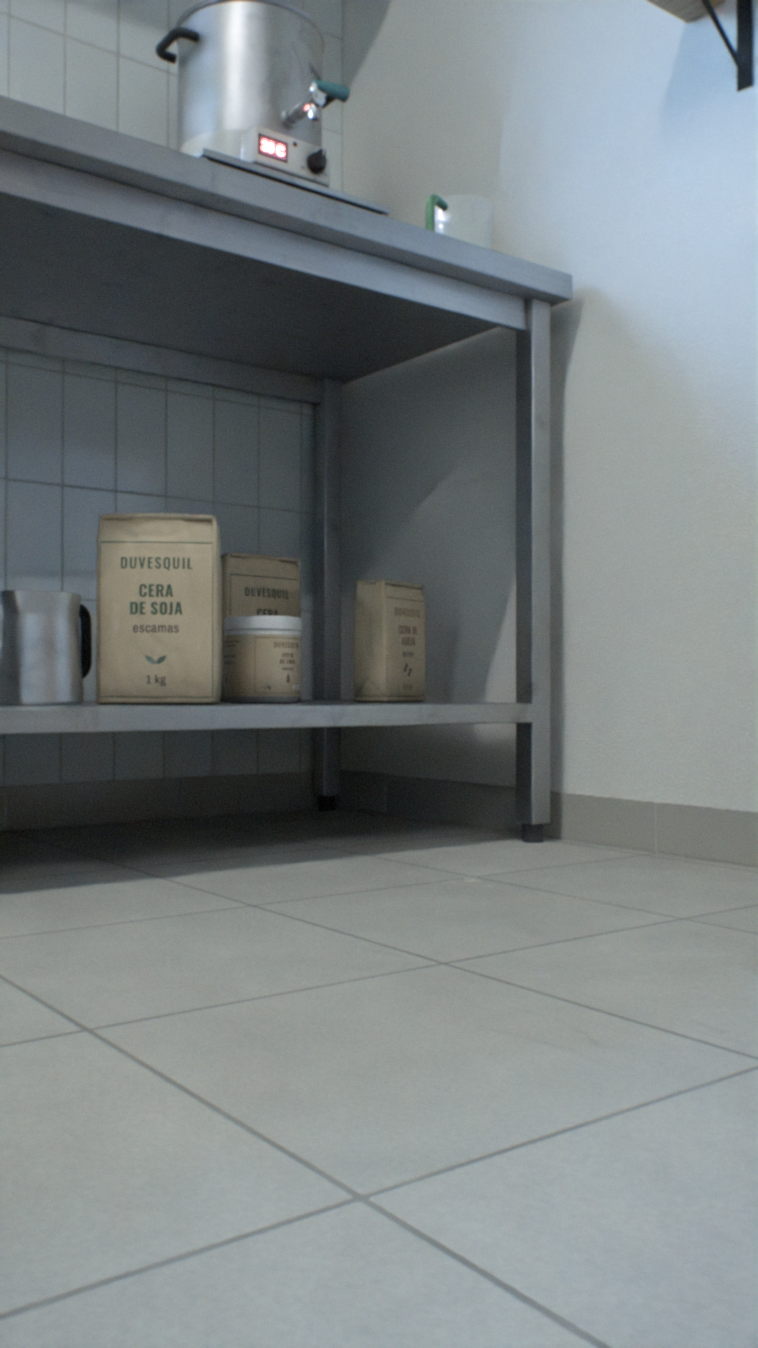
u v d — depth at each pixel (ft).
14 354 6.405
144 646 4.940
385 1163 1.902
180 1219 1.700
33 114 4.195
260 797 7.289
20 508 6.416
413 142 7.155
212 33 6.112
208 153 5.706
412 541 7.116
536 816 5.839
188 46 6.220
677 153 5.498
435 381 6.953
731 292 5.241
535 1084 2.284
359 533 7.573
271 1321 1.427
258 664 5.482
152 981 3.079
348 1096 2.214
